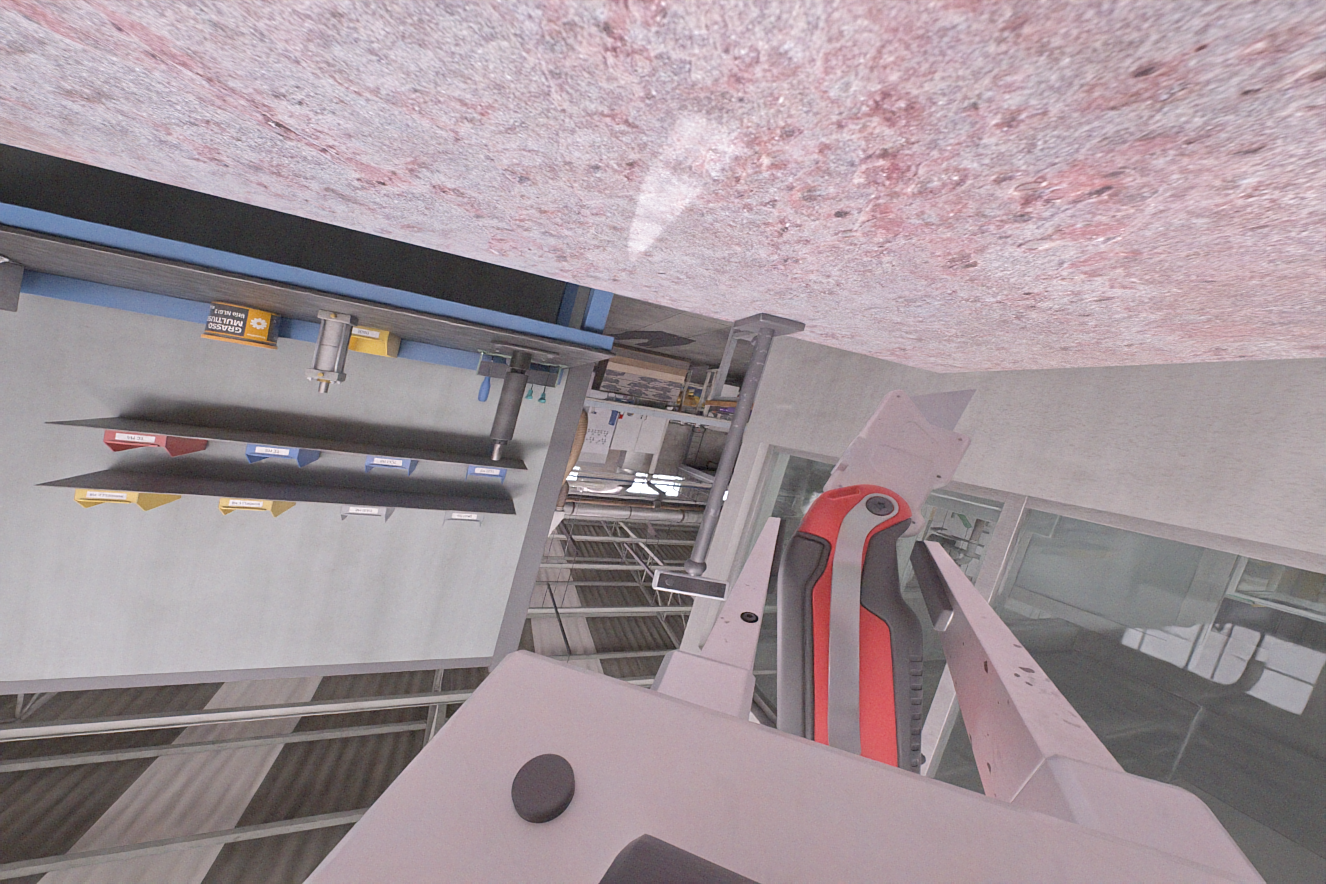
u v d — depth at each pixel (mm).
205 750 4519
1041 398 1105
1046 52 132
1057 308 329
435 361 1259
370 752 4800
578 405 1452
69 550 1087
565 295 1290
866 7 127
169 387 1096
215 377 1123
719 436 16297
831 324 474
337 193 329
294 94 213
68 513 1074
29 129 302
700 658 71
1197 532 860
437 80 187
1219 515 805
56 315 1007
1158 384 918
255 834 3688
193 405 1118
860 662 103
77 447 1059
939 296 343
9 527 1043
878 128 174
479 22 154
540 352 912
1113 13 118
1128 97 143
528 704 51
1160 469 887
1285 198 177
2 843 3422
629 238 326
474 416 1350
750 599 92
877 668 102
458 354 1276
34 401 1020
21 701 4442
